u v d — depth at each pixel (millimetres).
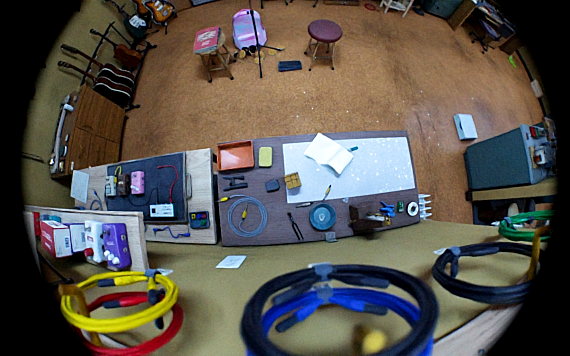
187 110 1703
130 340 123
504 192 1009
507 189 974
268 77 1747
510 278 133
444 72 1794
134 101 1747
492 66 1887
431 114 1686
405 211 736
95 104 1133
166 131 1671
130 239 340
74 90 947
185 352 136
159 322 130
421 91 1732
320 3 1965
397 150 778
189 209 784
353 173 763
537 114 1771
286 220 737
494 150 1146
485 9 1262
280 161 774
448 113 1693
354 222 702
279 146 784
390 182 755
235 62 1787
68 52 777
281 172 767
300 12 1924
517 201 1492
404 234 606
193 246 722
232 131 1658
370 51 1812
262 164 750
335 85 1728
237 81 1745
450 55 1858
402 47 1840
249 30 1555
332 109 1685
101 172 815
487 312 93
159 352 122
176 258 532
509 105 1757
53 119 824
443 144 1632
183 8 1980
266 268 464
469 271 219
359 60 1785
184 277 380
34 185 620
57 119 875
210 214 781
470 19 1994
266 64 1775
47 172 782
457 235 425
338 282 338
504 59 1968
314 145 767
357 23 1896
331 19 1901
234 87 1733
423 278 265
